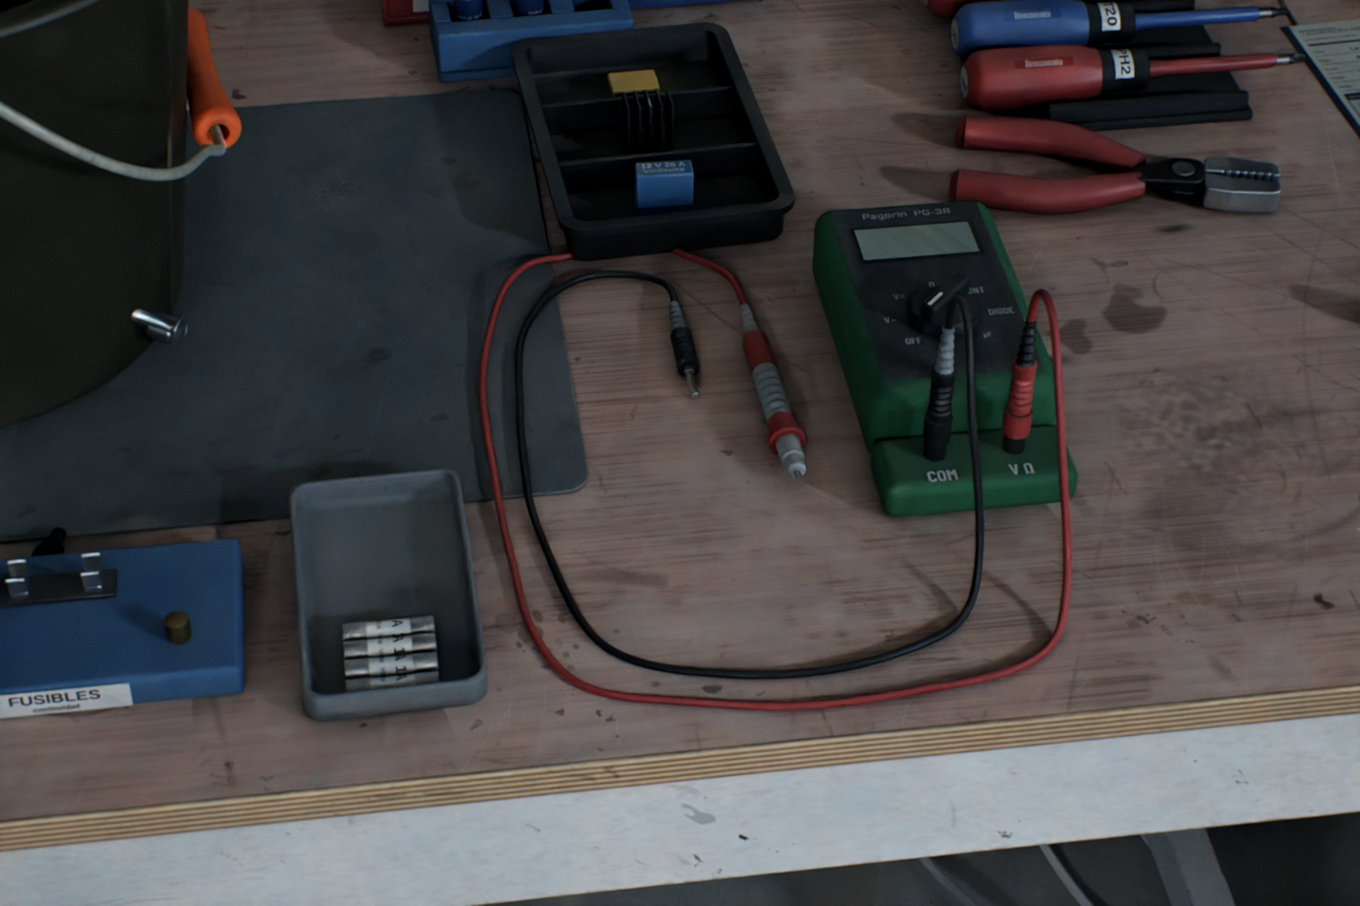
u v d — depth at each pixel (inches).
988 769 40.81
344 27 55.29
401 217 49.80
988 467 43.29
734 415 45.45
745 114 51.25
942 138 52.34
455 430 44.91
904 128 52.60
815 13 56.04
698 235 48.88
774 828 41.00
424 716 39.73
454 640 40.77
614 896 75.75
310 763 38.95
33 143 40.56
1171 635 41.35
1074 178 50.10
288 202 50.13
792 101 53.32
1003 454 43.55
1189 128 52.75
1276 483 44.26
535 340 46.90
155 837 38.92
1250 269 49.03
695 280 48.50
